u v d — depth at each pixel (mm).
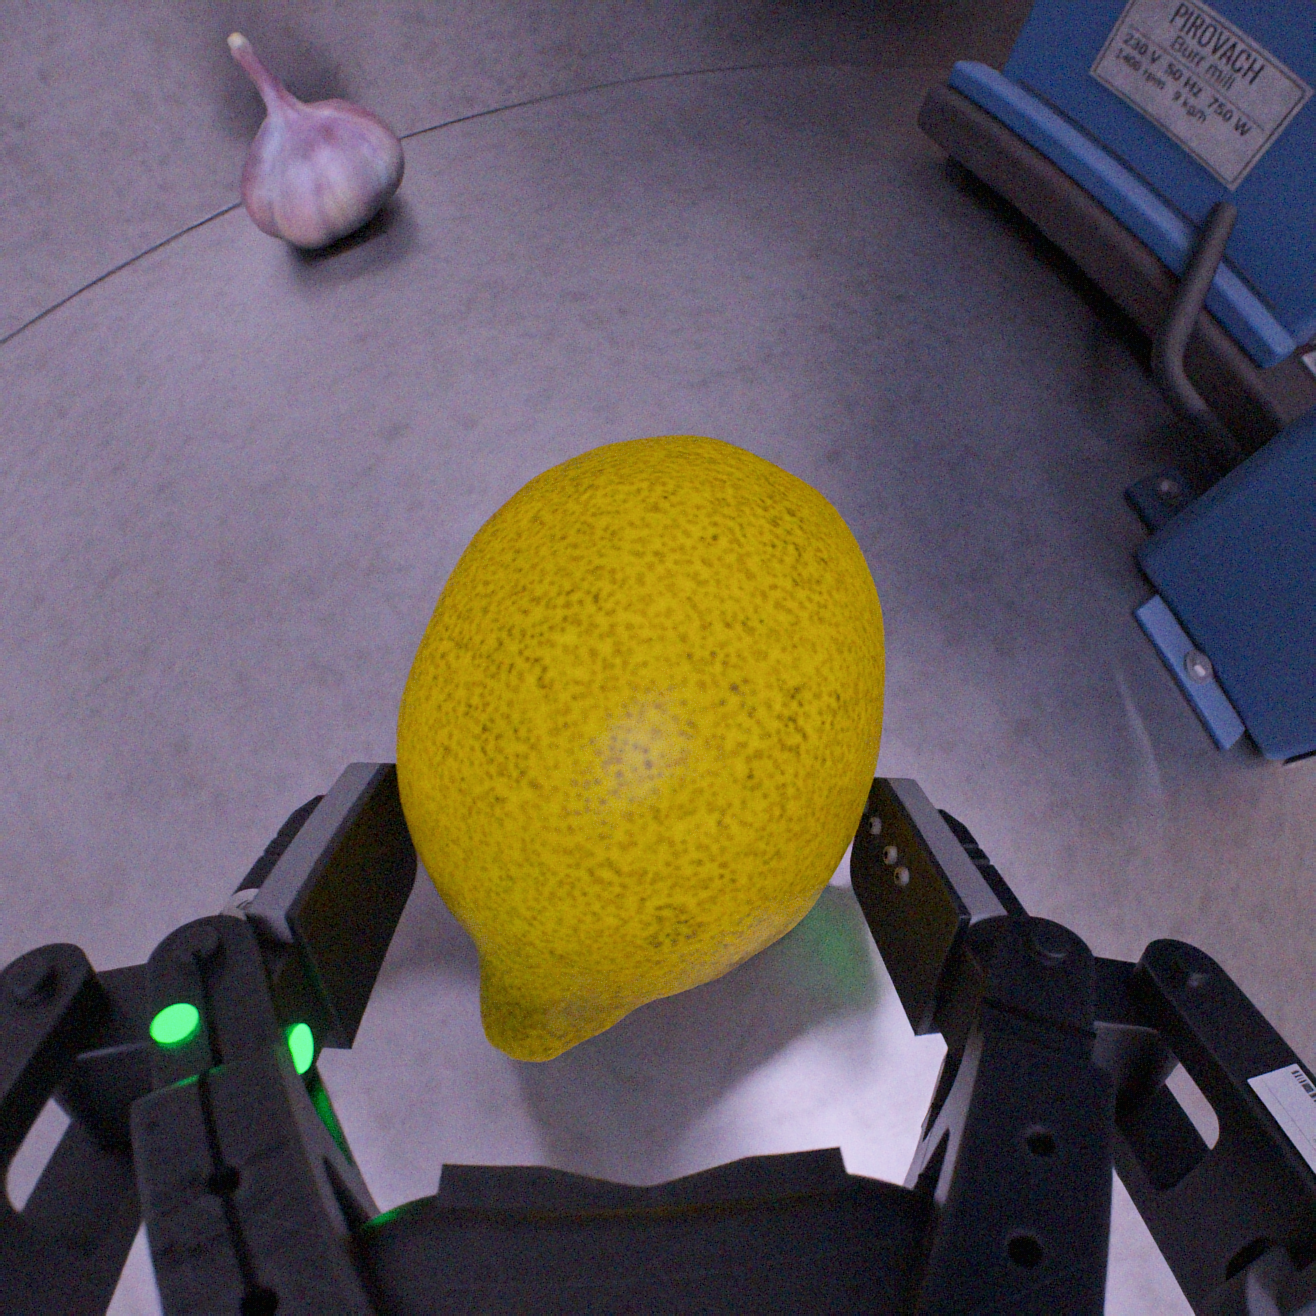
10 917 91
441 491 137
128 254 121
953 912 77
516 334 150
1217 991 68
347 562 129
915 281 188
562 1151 117
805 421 164
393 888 84
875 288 182
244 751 116
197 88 94
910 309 183
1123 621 175
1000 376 185
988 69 172
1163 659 175
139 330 122
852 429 167
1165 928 158
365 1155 107
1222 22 109
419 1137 110
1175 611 176
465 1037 117
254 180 108
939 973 80
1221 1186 54
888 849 95
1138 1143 70
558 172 167
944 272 192
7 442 105
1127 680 171
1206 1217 55
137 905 102
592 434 149
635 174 174
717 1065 128
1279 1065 58
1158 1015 67
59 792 100
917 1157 65
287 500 127
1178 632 176
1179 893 162
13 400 107
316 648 124
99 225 106
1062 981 66
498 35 140
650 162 177
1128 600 177
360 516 131
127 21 67
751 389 162
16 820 95
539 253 158
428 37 127
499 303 151
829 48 211
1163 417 202
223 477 124
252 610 121
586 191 167
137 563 114
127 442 117
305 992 58
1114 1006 71
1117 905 156
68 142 80
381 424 137
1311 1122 51
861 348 174
